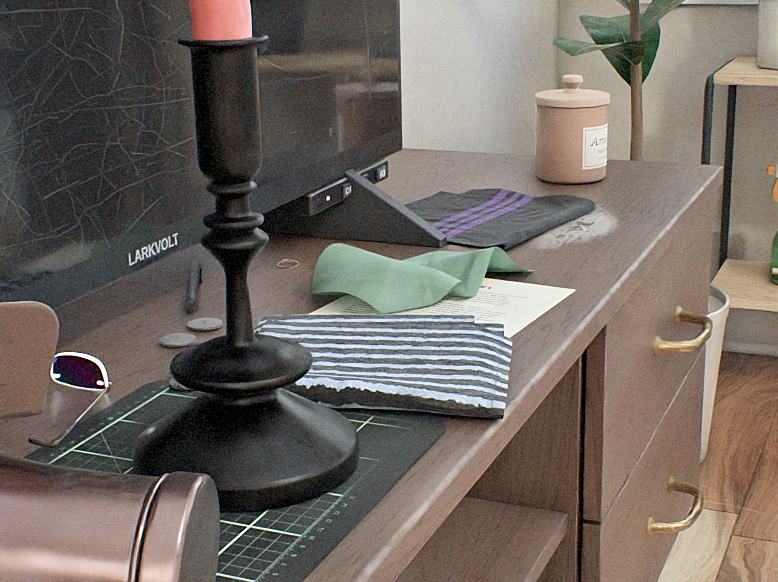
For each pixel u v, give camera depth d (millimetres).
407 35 1900
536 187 1470
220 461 697
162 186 946
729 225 2602
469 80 2167
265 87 1076
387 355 891
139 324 1017
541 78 2553
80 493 533
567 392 1129
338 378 826
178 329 1002
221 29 666
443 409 810
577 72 2639
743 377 2498
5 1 770
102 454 769
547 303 1045
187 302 1042
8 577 517
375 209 1236
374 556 647
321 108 1177
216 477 691
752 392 2421
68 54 830
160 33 925
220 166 684
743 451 2165
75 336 991
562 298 1057
